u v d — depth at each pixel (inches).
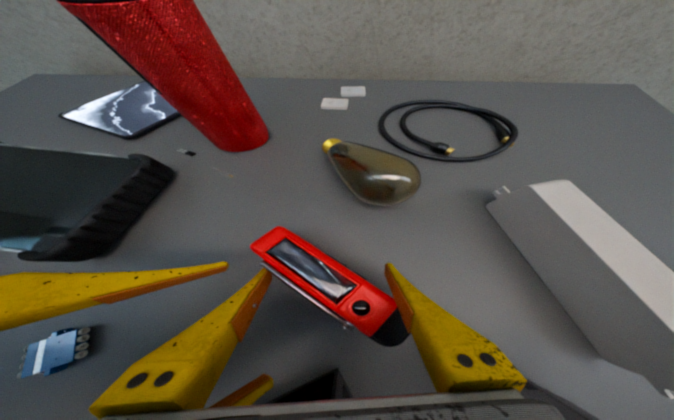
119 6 4.31
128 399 2.17
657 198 7.97
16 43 13.94
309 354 5.39
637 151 9.41
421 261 6.71
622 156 9.24
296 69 14.98
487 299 6.07
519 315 5.83
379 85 12.89
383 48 13.32
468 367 2.46
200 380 2.54
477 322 5.75
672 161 9.04
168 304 6.09
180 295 6.22
